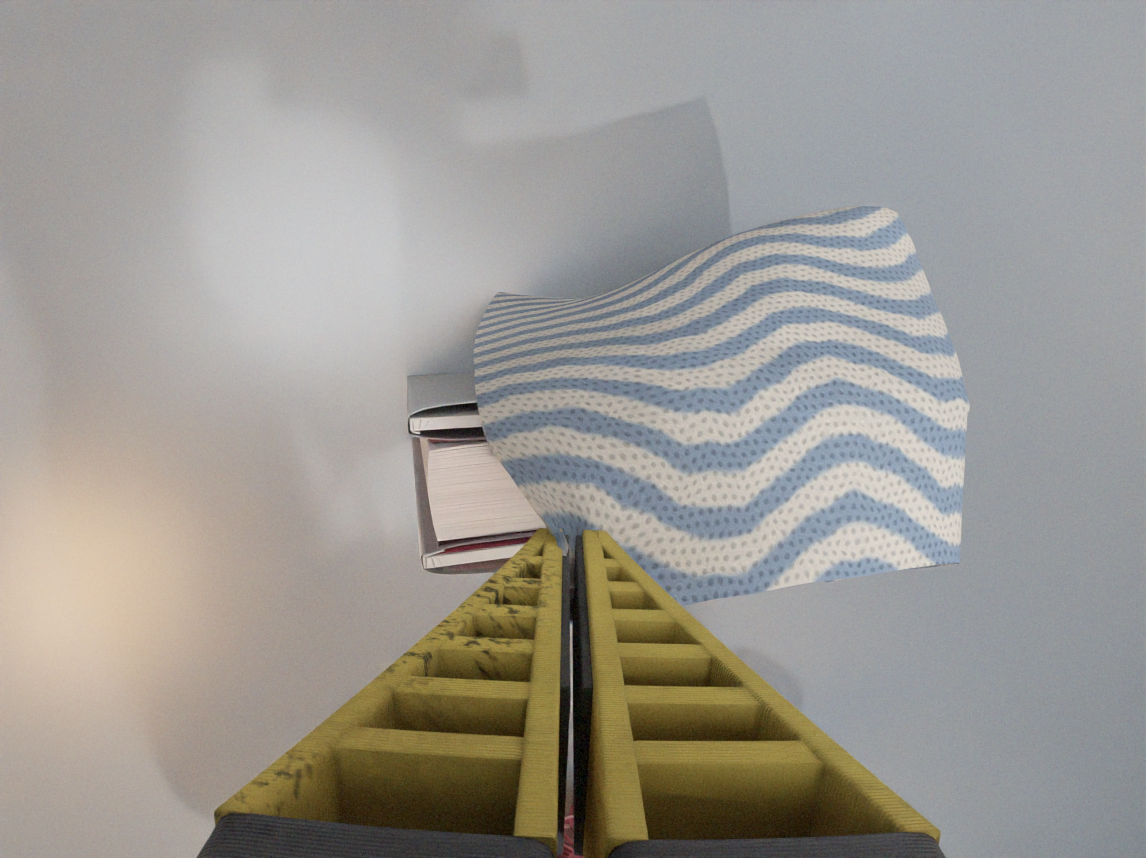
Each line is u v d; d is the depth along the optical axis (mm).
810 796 54
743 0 346
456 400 158
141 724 327
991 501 418
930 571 413
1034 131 394
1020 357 410
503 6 323
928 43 372
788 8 352
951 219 388
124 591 319
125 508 315
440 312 335
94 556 314
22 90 280
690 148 350
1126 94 408
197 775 336
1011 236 398
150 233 302
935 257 388
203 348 314
